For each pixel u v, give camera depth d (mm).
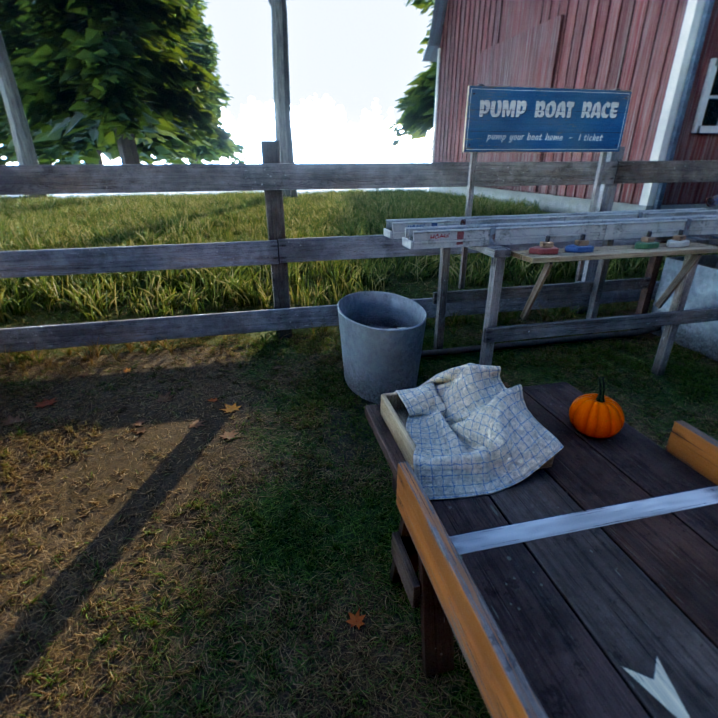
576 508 844
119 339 2668
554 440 936
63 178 2286
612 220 2197
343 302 2376
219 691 982
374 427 1110
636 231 2128
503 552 750
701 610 652
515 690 487
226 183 2465
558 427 1099
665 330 2335
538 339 2761
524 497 872
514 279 4330
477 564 728
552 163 2841
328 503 1514
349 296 2433
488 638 540
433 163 2674
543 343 2750
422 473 869
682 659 589
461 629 618
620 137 2478
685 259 2190
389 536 1388
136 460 1744
